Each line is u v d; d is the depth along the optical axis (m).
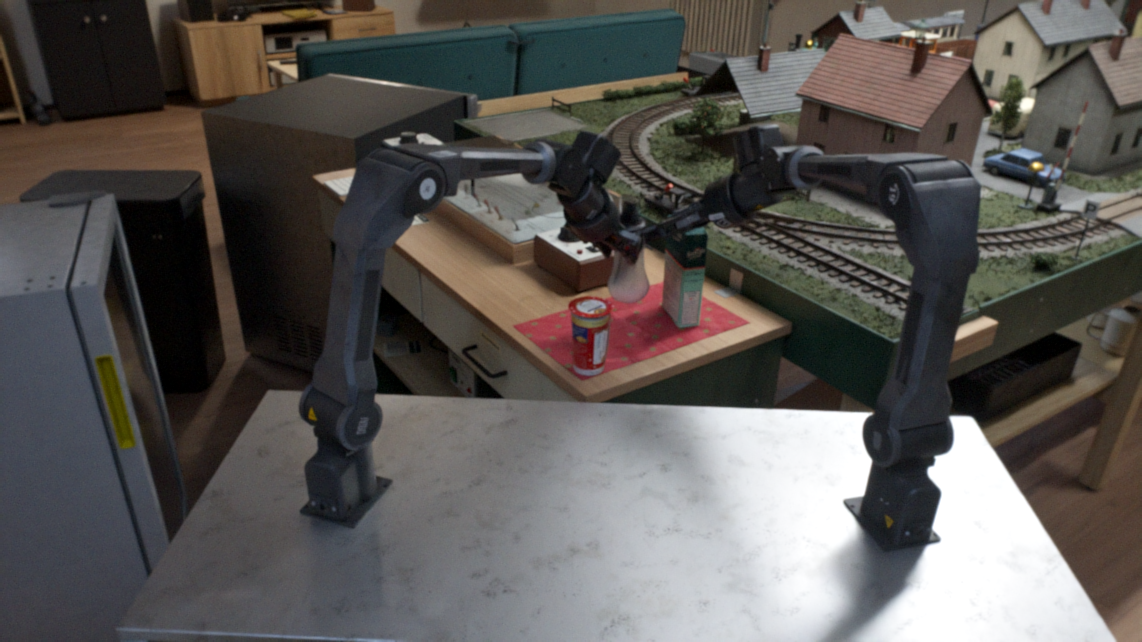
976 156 2.242
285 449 1.177
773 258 1.657
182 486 2.231
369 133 2.413
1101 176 2.118
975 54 2.773
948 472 1.157
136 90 5.529
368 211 0.951
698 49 6.534
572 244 1.660
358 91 2.813
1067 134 2.143
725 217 1.274
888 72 1.881
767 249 1.688
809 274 1.594
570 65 3.780
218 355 2.864
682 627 0.917
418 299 1.811
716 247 1.699
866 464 1.169
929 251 0.899
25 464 1.601
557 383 1.384
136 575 1.794
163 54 5.892
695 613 0.934
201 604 0.934
